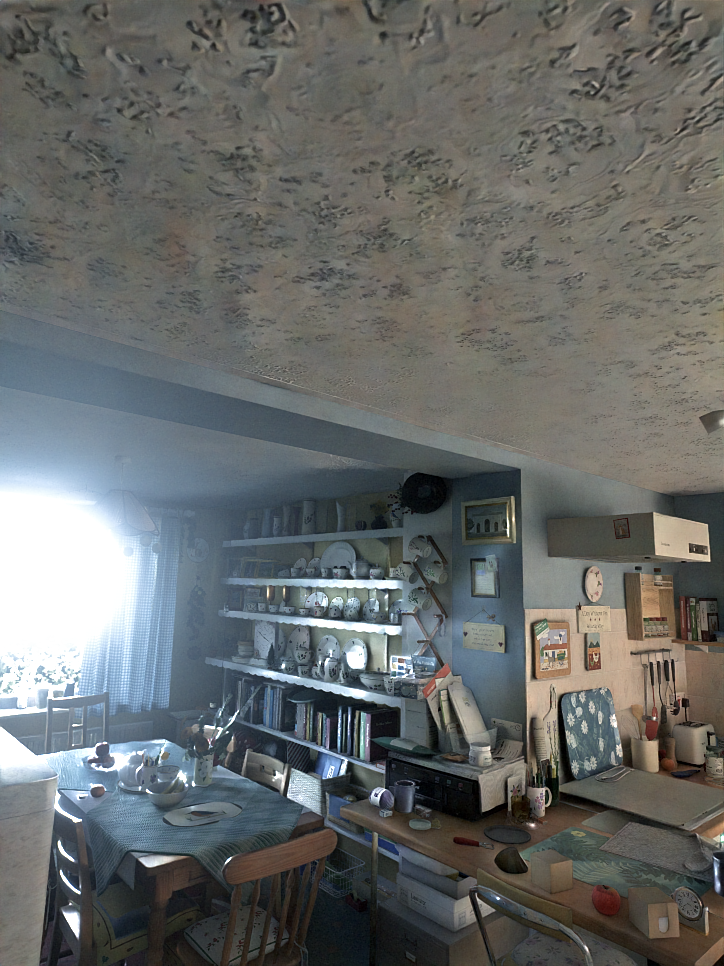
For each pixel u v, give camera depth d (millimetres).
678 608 3803
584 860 2010
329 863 3794
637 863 1998
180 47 740
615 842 2152
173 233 1135
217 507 4719
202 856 2339
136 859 2285
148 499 4804
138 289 1357
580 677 2974
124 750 3699
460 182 971
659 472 3219
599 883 1853
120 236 1150
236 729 4759
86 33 724
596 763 2889
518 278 1264
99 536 2899
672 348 1600
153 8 690
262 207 1049
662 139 868
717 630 3632
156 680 4628
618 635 3266
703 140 868
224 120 855
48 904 2663
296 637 4594
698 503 3849
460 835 2204
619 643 3263
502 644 2786
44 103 833
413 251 1174
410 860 2351
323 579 4167
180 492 4404
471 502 3005
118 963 2790
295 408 2025
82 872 2244
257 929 2324
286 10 689
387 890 3511
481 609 2911
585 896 1785
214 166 949
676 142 873
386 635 3904
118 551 4512
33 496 4172
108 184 1000
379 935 2315
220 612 5066
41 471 3696
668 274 1232
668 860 2018
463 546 3042
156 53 749
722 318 1420
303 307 1422
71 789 2990
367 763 3499
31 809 453
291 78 781
